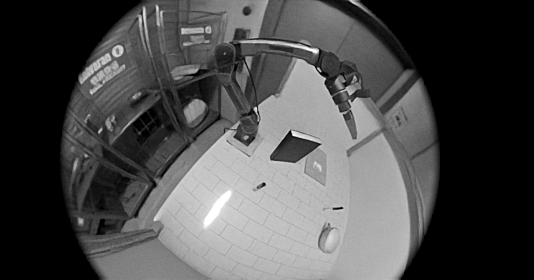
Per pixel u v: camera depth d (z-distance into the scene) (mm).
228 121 1779
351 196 526
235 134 514
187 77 711
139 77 486
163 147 1117
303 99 760
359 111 467
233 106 1436
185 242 263
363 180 470
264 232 353
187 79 718
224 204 375
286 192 453
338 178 585
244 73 913
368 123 456
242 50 152
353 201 481
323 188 512
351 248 262
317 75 516
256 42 131
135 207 661
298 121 744
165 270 119
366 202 358
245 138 472
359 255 179
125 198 633
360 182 494
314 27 253
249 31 456
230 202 384
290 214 408
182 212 316
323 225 405
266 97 1177
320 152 640
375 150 421
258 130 587
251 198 409
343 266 214
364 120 474
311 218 415
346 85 153
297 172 518
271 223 376
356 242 260
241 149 488
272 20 308
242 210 379
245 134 447
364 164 515
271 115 686
